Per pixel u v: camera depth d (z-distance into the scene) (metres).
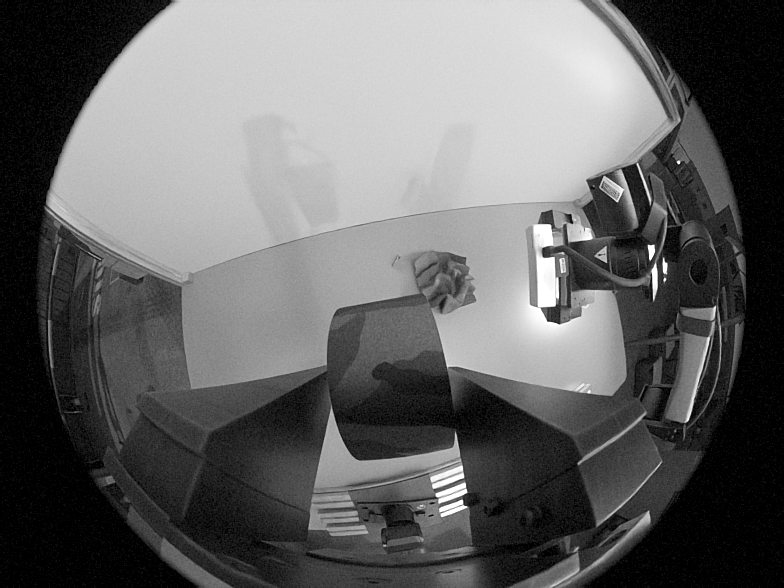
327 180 0.356
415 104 0.240
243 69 0.116
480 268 0.541
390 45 0.144
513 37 0.118
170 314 1.129
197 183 0.232
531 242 0.207
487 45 0.140
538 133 0.308
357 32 0.120
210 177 0.238
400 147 0.322
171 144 0.144
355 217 0.504
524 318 0.518
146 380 0.937
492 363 0.483
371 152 0.319
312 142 0.264
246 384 0.053
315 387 0.077
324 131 0.252
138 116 0.068
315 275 0.502
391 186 0.424
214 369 0.417
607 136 0.276
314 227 0.493
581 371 0.491
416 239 0.545
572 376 0.485
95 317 0.880
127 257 0.227
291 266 0.502
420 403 0.084
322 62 0.149
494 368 0.480
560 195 0.596
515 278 0.544
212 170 0.228
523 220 0.598
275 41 0.101
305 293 0.489
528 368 0.485
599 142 0.306
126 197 0.147
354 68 0.168
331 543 0.798
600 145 0.317
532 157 0.386
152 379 0.957
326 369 0.096
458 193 0.503
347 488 0.367
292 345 0.457
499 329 0.505
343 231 0.535
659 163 0.511
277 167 0.285
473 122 0.284
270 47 0.106
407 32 0.128
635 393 1.218
